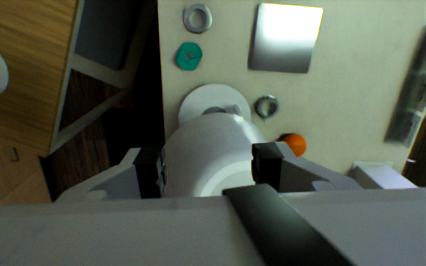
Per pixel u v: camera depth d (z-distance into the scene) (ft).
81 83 4.865
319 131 2.083
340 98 1.968
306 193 0.183
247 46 1.794
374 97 1.970
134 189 0.294
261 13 1.660
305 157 2.183
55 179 5.762
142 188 0.304
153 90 4.950
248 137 1.017
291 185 0.284
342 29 1.760
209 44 1.784
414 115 1.908
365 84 1.926
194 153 0.962
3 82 1.835
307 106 1.990
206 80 1.889
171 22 1.720
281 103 1.976
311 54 1.775
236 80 1.894
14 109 1.959
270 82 1.905
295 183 0.278
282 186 0.299
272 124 2.048
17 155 4.404
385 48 1.819
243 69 1.861
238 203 0.165
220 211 0.164
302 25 1.695
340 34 1.773
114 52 3.865
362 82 1.919
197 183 0.870
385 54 1.836
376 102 1.987
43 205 0.181
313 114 2.019
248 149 0.921
